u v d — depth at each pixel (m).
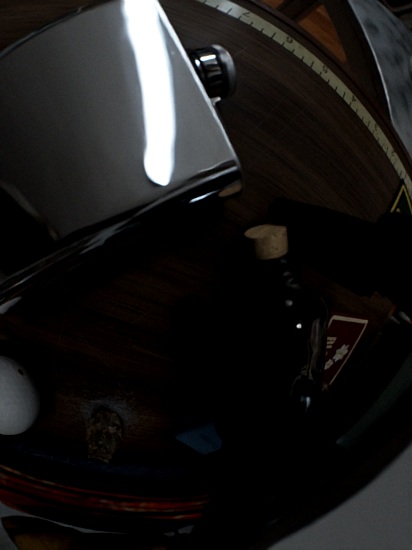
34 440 0.118
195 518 0.117
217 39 0.055
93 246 0.060
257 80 0.067
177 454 0.153
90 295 0.088
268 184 0.086
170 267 0.091
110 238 0.060
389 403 0.165
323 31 0.522
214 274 0.096
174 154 0.055
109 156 0.051
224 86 0.055
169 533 0.222
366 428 0.177
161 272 0.091
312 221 0.058
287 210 0.066
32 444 0.103
